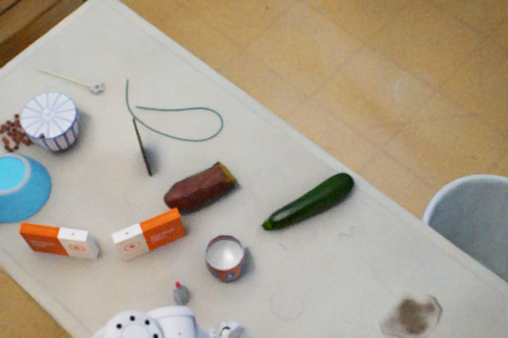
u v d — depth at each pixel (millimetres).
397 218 1463
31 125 1471
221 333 1168
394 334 1349
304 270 1413
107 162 1535
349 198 1486
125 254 1403
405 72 2541
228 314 1373
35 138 1460
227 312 1375
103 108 1601
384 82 2522
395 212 1469
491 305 1373
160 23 2663
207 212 1476
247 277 1408
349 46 2599
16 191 1435
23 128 1468
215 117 1585
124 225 1465
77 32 1704
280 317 1368
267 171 1519
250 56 2585
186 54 1668
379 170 2356
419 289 1390
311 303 1381
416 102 2480
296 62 2569
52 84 1634
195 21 2665
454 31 2624
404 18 2656
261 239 1445
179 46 1680
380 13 2669
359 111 2466
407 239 1440
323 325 1360
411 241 1438
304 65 2562
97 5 1743
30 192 1454
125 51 1675
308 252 1430
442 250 1430
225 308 1379
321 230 1452
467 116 2450
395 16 2662
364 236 1445
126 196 1496
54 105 1493
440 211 1913
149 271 1417
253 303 1382
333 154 2387
